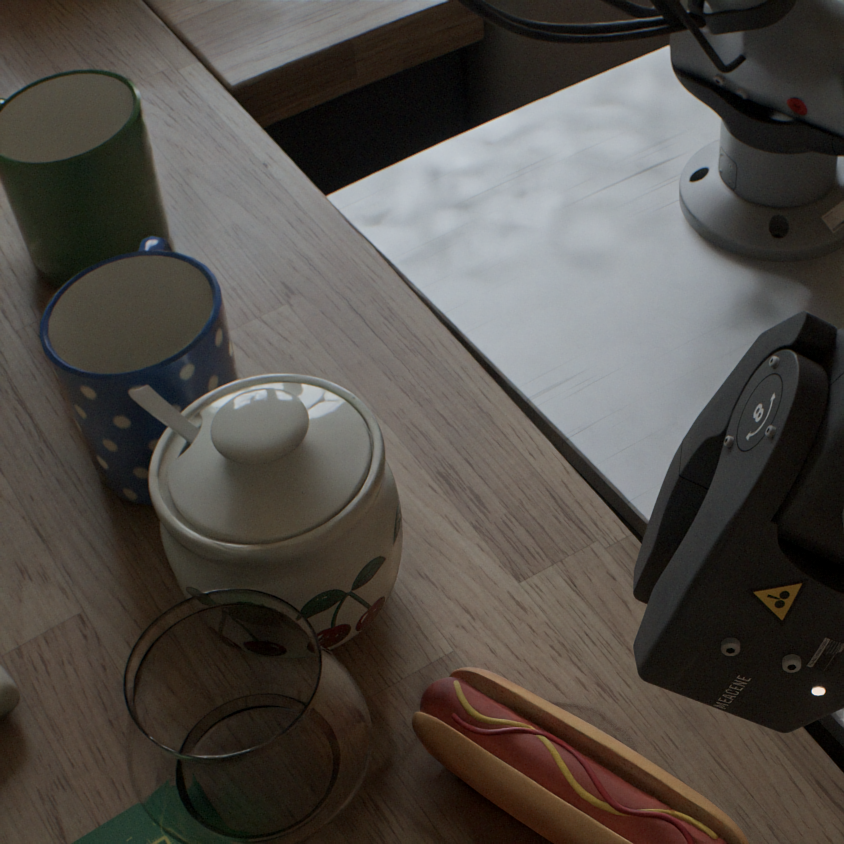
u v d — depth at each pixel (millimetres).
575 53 999
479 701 629
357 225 845
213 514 596
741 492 464
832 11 724
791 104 755
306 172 1010
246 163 841
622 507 756
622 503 753
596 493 777
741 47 727
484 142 882
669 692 669
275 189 829
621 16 995
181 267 674
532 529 711
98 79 747
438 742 624
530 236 840
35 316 782
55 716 660
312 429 612
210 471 603
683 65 780
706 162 847
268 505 596
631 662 676
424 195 858
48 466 730
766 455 456
